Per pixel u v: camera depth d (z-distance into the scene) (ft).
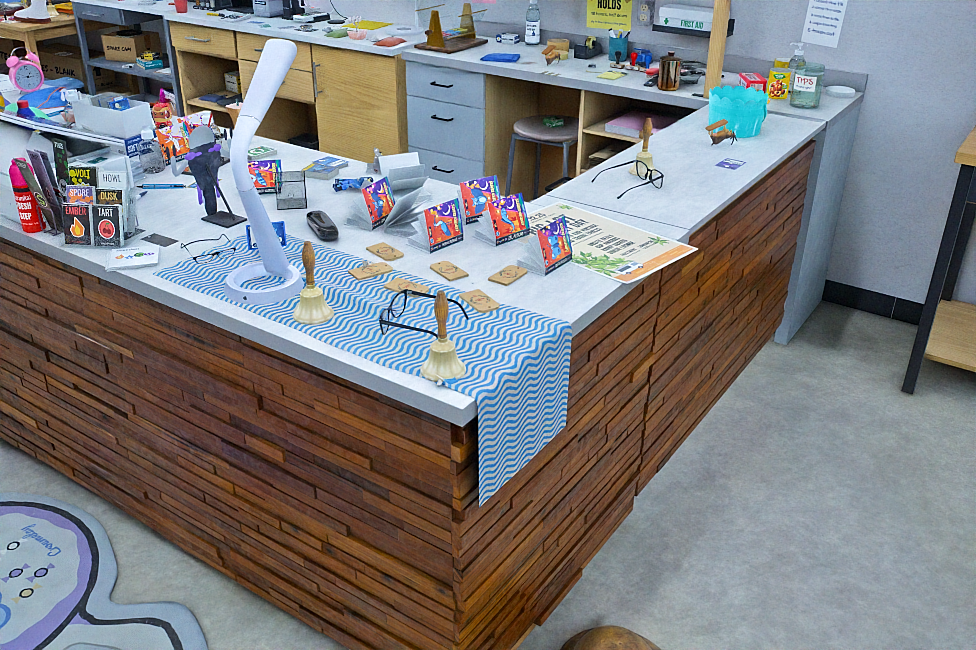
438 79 13.094
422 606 6.088
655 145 9.271
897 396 10.565
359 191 8.023
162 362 6.753
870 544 8.348
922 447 9.682
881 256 12.025
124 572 7.963
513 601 6.534
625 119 12.196
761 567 8.082
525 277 6.501
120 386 7.357
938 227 11.463
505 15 13.850
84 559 8.040
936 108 10.932
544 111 14.086
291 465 6.358
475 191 7.341
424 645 6.297
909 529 8.530
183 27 15.814
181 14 15.770
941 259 9.808
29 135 7.386
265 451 6.420
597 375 6.690
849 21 11.107
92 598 7.630
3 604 7.553
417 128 13.680
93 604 7.571
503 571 6.243
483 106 12.842
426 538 5.769
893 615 7.581
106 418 7.735
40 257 7.295
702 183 8.276
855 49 11.196
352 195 7.934
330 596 6.759
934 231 11.511
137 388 7.205
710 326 8.790
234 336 6.110
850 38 11.179
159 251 6.858
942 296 11.612
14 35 17.606
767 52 11.828
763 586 7.877
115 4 16.808
